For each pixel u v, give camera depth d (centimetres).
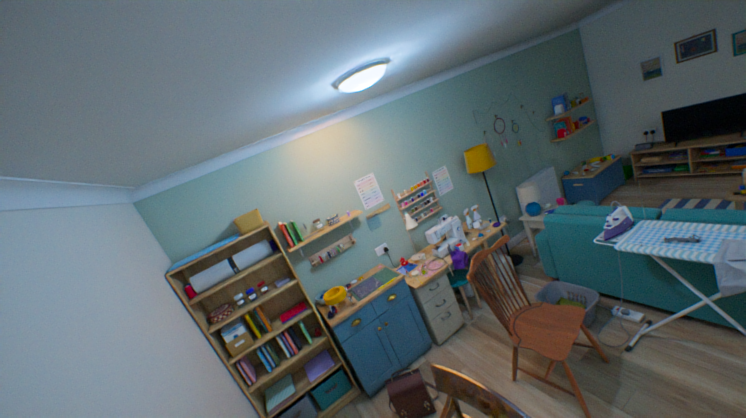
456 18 133.8
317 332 251.0
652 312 224.4
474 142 349.8
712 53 332.6
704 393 166.4
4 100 55.7
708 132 348.1
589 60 431.5
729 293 139.4
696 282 187.3
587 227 230.9
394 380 220.7
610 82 422.8
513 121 376.8
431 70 266.5
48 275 98.7
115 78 64.3
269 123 186.3
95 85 63.7
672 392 172.8
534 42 382.8
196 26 58.6
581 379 200.2
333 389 253.3
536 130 397.5
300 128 255.5
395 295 253.9
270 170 250.3
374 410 243.7
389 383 220.6
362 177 288.4
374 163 293.2
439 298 271.0
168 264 213.9
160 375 130.0
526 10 184.3
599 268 239.6
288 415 240.0
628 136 434.9
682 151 392.6
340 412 255.7
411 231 318.0
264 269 249.6
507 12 166.7
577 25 419.9
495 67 357.1
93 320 107.9
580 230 237.1
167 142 130.1
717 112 335.6
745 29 306.6
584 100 406.8
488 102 355.7
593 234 229.5
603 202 402.3
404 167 309.0
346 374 283.4
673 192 357.8
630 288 225.9
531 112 390.8
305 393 249.9
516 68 373.1
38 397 74.1
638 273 215.2
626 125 430.7
